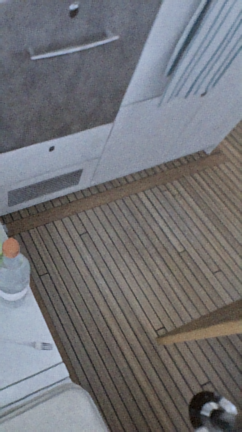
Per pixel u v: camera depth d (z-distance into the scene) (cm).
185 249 127.7
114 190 140.6
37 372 66.4
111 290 118.0
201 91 93.0
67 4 58.8
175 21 72.9
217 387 103.5
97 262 123.3
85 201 137.0
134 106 94.5
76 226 130.7
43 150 96.0
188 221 134.2
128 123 101.2
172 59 80.1
